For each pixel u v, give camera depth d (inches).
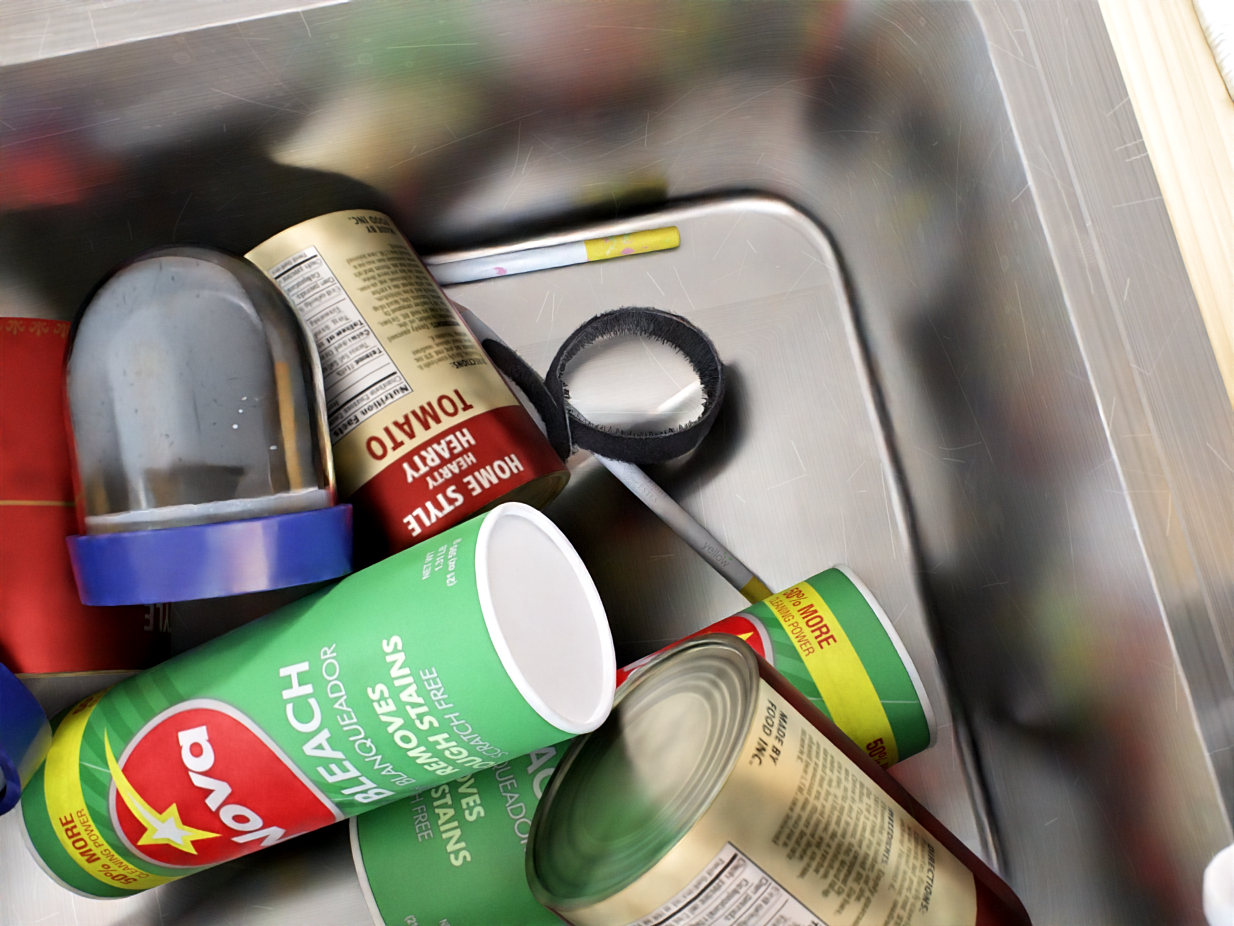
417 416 12.67
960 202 11.58
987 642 13.56
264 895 14.63
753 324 16.23
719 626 13.49
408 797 12.84
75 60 10.20
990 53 10.21
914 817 10.39
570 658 11.48
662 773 10.00
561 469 13.56
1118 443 9.49
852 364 16.12
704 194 16.33
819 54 12.70
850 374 16.10
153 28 10.12
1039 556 11.47
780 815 9.16
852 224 15.33
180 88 10.97
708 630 13.53
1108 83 10.12
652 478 15.77
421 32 10.93
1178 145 10.10
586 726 10.92
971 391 12.37
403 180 13.87
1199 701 9.09
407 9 10.52
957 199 11.64
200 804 11.62
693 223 16.51
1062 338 9.96
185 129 11.70
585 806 10.67
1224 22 10.10
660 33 11.87
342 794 11.33
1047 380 10.44
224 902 14.61
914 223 13.03
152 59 10.43
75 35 10.09
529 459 13.10
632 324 15.47
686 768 9.74
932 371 13.48
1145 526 9.36
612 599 15.44
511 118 12.95
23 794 12.55
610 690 11.80
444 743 10.70
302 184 13.41
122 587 11.30
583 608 12.28
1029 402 10.93
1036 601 11.80
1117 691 10.35
